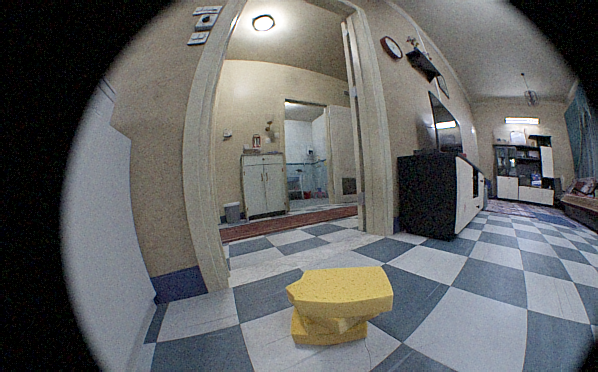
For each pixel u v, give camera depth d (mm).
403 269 636
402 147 1080
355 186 3367
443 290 457
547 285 262
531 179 2412
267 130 2260
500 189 3238
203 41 229
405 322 361
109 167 121
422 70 1243
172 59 187
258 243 1084
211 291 488
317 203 3641
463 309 350
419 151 930
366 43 734
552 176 1736
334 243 1001
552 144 1589
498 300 328
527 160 2462
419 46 1233
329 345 314
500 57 1007
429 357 242
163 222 364
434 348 260
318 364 262
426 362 232
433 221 913
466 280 477
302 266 728
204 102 365
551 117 1269
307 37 1438
